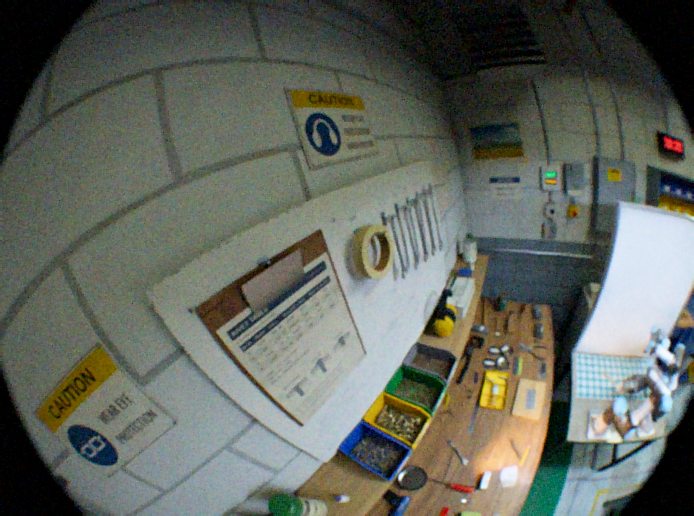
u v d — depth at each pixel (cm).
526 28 28.1
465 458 50.8
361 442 47.8
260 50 22.8
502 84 78.2
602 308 52.5
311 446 35.8
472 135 113.2
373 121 48.8
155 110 14.2
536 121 77.5
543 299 128.8
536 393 57.8
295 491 35.2
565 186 82.1
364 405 50.4
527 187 105.4
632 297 35.3
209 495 17.7
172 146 17.9
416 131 70.0
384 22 51.3
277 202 31.5
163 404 17.3
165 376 18.5
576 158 69.0
